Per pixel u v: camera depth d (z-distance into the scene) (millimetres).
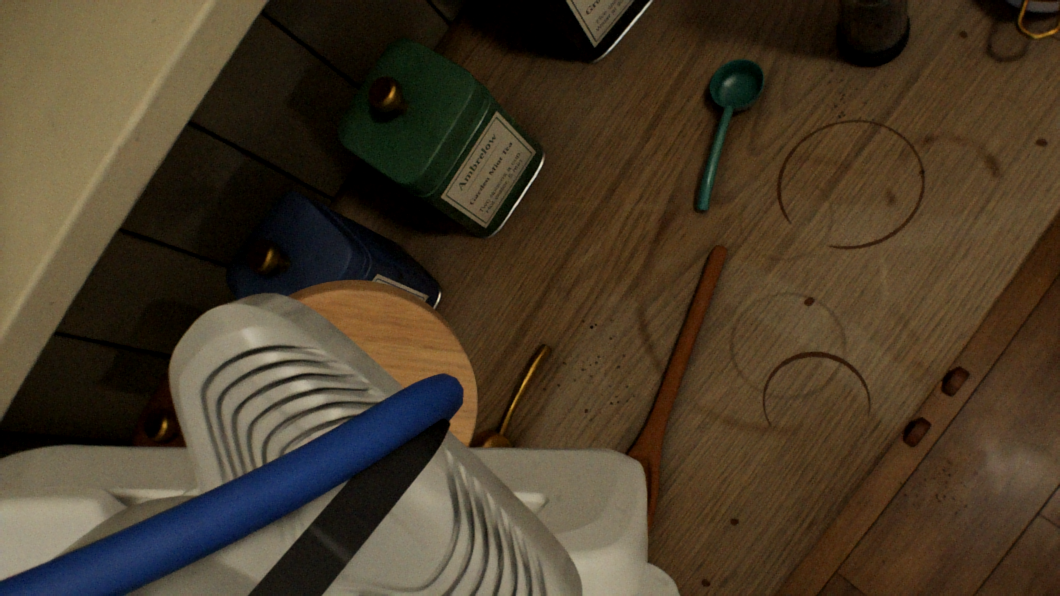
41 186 295
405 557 129
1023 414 1167
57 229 284
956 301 448
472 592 132
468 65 641
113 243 538
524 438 546
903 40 481
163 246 572
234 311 127
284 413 126
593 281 549
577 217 566
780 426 475
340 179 663
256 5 288
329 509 118
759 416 482
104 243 298
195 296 620
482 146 516
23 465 221
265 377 125
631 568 174
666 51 565
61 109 301
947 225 459
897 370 454
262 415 129
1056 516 1119
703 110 542
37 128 305
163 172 535
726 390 493
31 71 318
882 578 1203
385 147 501
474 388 331
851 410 460
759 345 491
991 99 463
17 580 91
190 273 603
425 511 127
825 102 507
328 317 308
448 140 487
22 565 175
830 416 464
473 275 594
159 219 555
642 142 557
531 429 545
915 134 478
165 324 614
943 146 469
